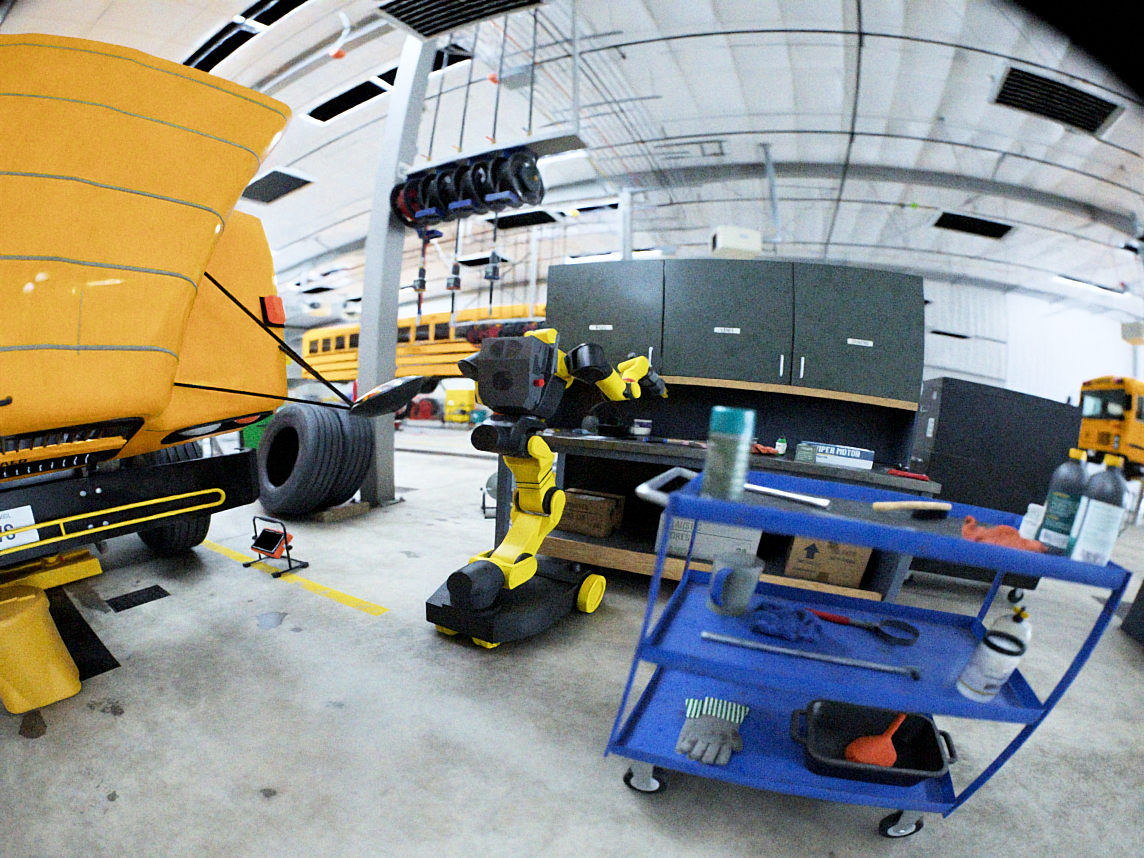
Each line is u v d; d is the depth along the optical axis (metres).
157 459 1.913
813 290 1.638
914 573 2.371
